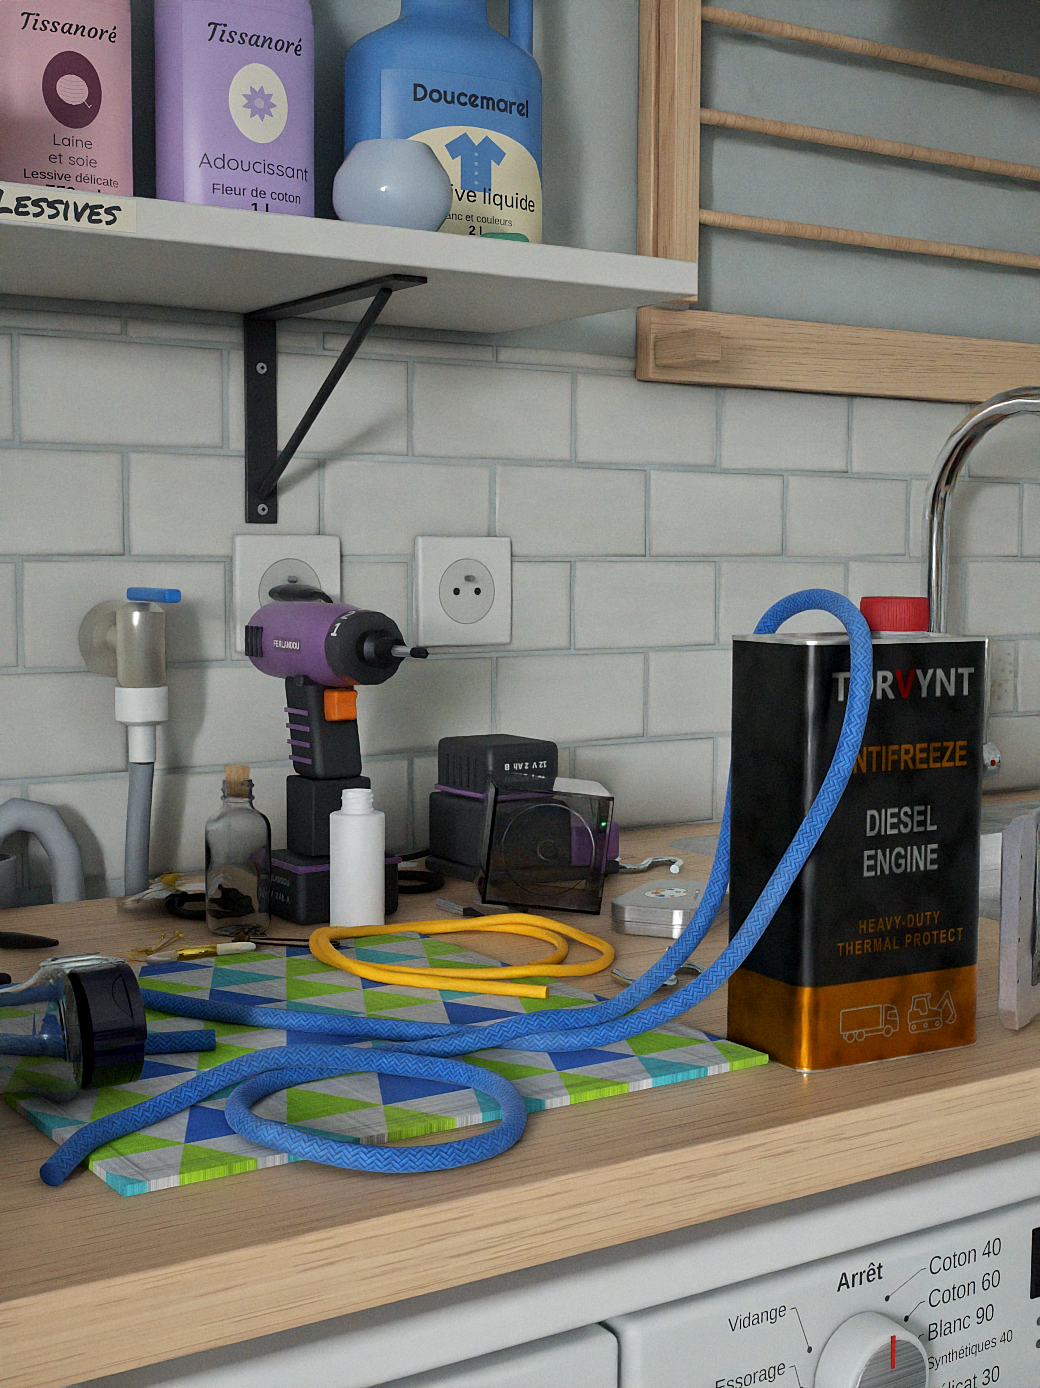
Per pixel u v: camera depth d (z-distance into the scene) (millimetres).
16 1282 560
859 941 795
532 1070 778
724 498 1509
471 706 1385
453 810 1249
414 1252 625
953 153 1575
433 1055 786
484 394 1372
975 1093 777
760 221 1460
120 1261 577
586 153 1410
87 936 1065
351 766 1116
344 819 1059
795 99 1522
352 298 1156
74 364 1195
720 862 850
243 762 1285
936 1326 797
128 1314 568
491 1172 662
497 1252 644
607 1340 697
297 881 1091
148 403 1226
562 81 1393
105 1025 716
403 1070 762
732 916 828
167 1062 788
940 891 816
